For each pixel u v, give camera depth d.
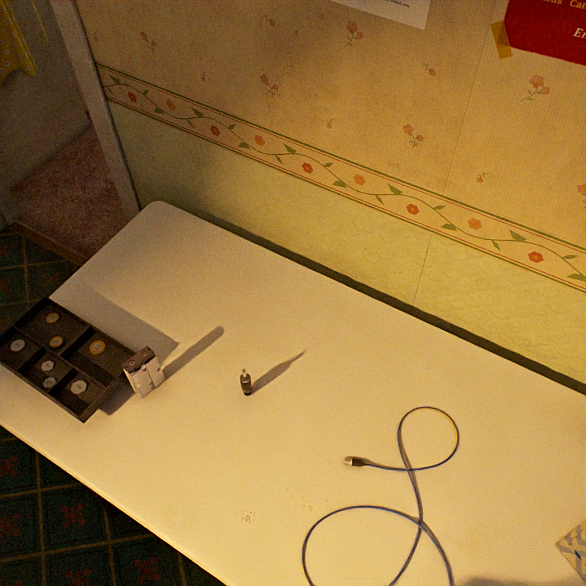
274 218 1.235
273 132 1.051
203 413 1.027
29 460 1.749
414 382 1.055
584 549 0.878
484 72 0.760
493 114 0.795
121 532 1.620
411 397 1.037
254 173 1.164
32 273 2.181
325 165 1.038
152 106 1.191
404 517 0.915
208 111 1.108
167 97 1.145
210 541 0.900
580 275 0.908
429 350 1.095
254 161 1.137
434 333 1.117
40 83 2.362
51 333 1.092
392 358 1.086
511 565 0.872
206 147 1.190
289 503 0.931
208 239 1.275
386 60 0.825
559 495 0.932
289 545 0.894
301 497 0.936
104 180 2.480
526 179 0.839
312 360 1.086
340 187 1.057
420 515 0.913
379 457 0.973
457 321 1.149
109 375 1.036
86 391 1.018
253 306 1.164
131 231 1.293
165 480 0.958
